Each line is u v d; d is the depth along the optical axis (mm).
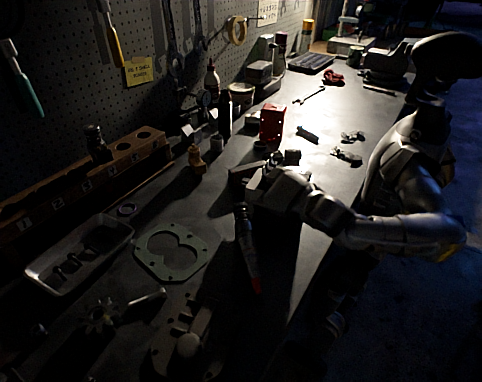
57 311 577
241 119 1207
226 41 1276
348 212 468
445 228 462
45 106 751
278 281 635
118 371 498
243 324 563
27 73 692
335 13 2435
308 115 1244
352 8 2754
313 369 1310
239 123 1181
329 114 1255
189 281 632
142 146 824
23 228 620
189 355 496
